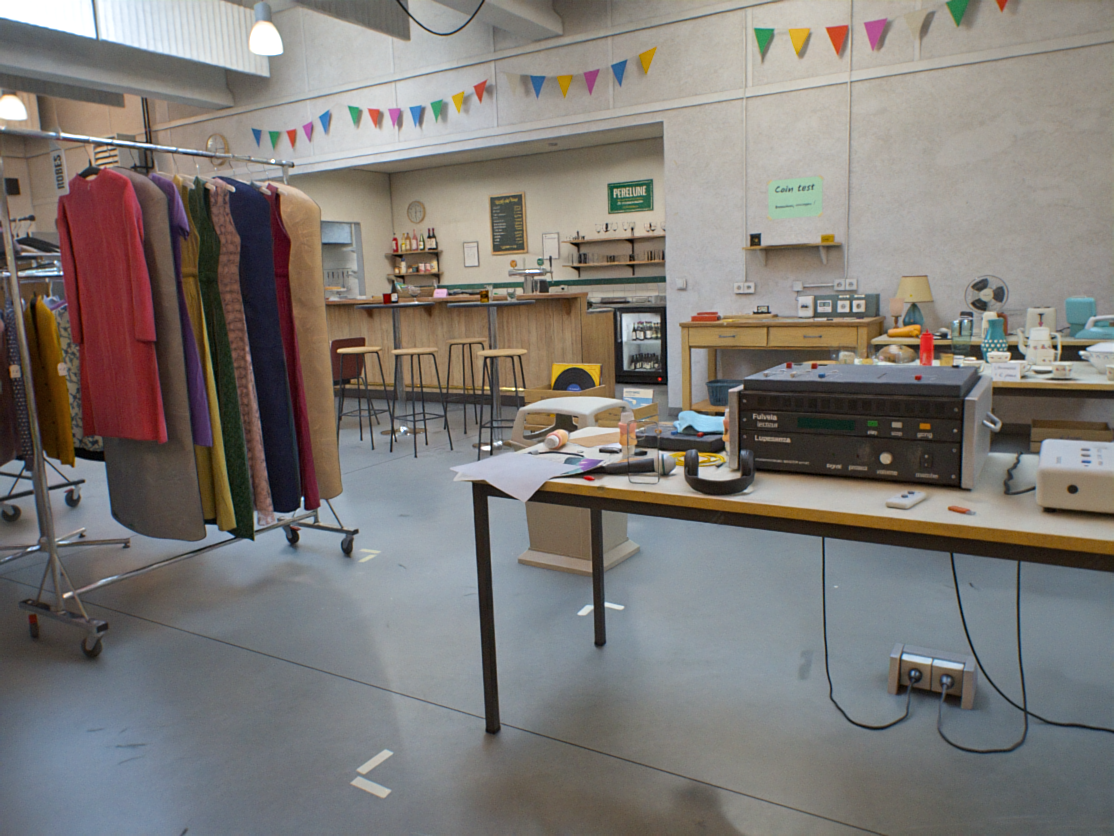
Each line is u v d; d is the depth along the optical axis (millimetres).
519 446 3581
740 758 2144
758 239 6628
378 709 2467
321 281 3582
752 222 6770
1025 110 5686
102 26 7253
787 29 6397
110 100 9766
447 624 3063
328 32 8759
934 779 2024
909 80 6022
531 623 3042
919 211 6123
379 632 3017
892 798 1958
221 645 2960
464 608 3208
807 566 3513
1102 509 1565
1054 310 5158
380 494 5025
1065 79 5543
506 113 7800
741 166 6745
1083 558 1498
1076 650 2661
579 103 7397
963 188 5953
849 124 6263
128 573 3192
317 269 3574
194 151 3333
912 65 5984
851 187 6339
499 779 2095
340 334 9432
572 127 7470
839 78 6248
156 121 10426
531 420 4749
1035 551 1536
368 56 8535
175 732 2383
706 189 6925
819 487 1884
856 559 3573
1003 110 5752
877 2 6049
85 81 8294
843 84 6254
